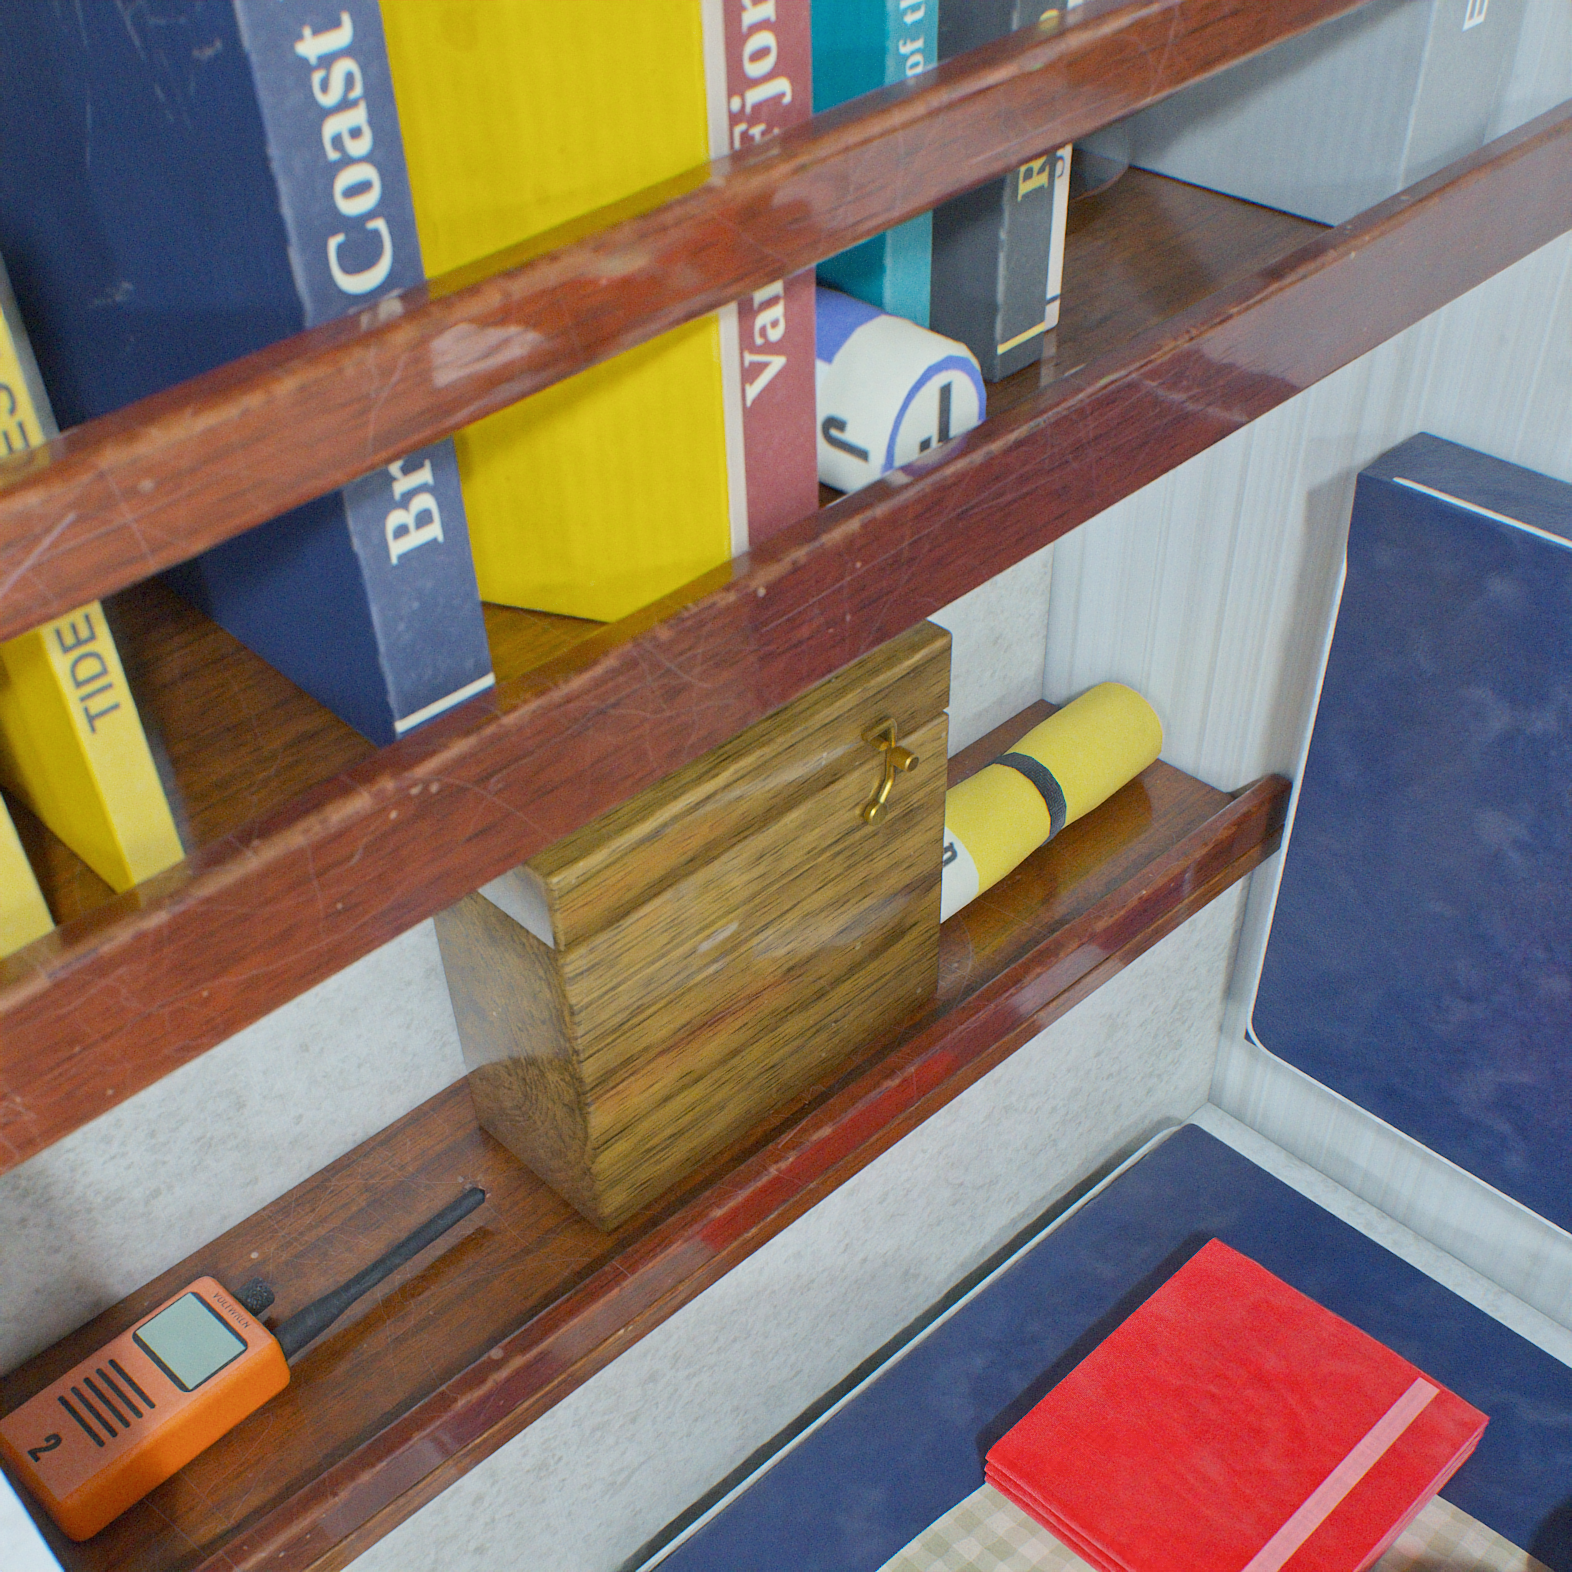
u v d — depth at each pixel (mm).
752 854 772
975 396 569
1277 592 938
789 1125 887
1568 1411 937
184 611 580
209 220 433
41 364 576
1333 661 873
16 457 355
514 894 725
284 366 374
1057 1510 888
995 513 568
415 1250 831
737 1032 834
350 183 410
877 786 809
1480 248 685
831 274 609
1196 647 999
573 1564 927
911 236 589
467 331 394
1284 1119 1143
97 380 544
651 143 447
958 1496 930
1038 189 604
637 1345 857
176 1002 447
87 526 359
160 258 466
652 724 511
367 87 401
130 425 360
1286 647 952
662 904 749
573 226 411
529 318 403
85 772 445
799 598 526
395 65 458
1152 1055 1090
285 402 374
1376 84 665
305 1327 801
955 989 942
